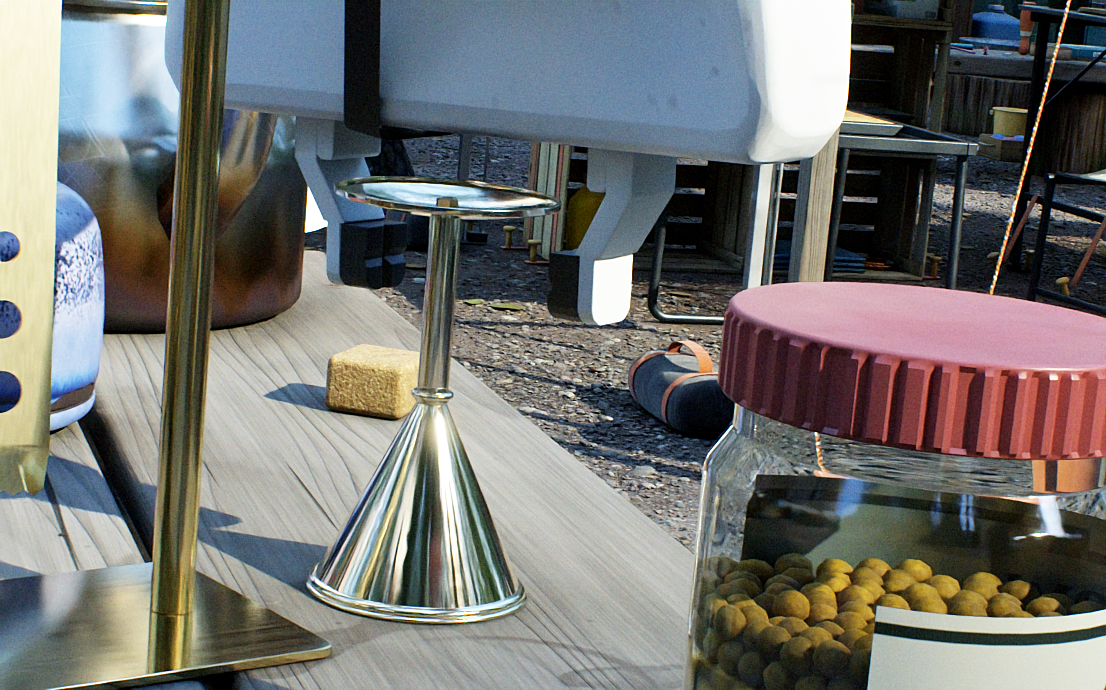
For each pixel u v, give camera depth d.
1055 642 0.405
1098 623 0.411
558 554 0.709
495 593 0.644
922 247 6.333
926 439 0.398
